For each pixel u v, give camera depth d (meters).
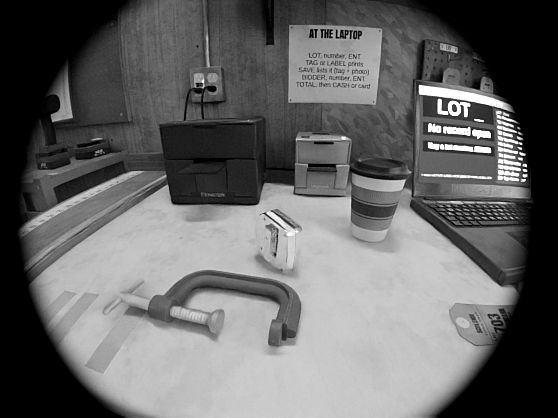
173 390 0.159
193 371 0.175
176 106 0.785
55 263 0.297
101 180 0.927
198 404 0.151
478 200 0.467
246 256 0.326
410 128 0.759
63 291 0.247
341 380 0.168
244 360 0.186
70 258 0.311
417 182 0.469
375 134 0.779
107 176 0.917
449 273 0.282
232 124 0.434
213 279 0.259
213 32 0.679
